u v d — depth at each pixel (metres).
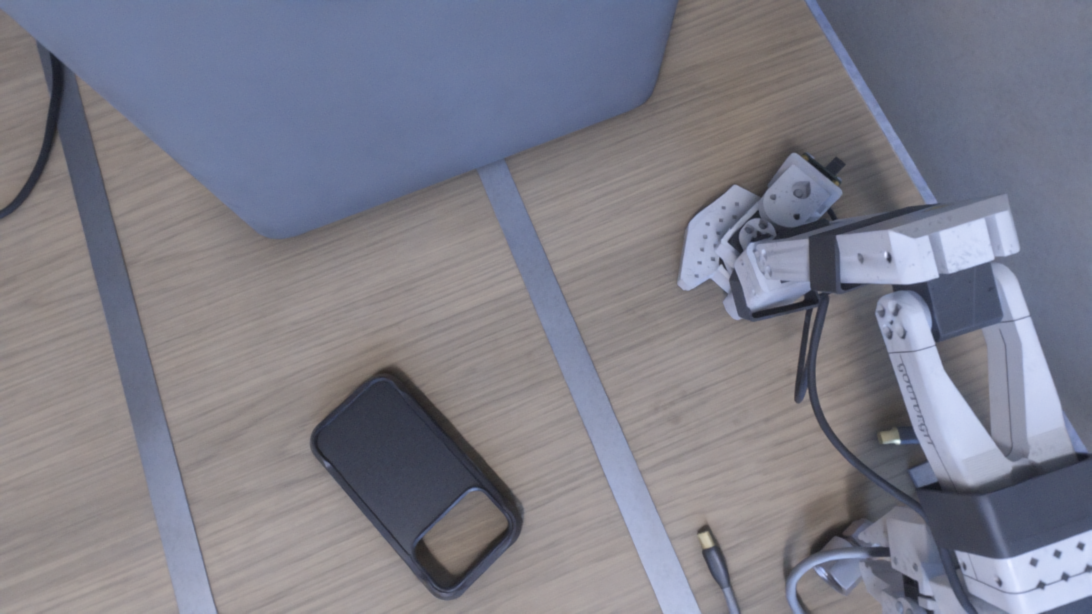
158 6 0.292
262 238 0.540
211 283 0.531
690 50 0.578
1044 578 0.260
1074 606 0.264
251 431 0.502
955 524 0.279
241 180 0.432
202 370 0.514
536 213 0.542
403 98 0.419
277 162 0.429
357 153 0.455
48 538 0.484
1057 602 0.260
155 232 0.542
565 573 0.474
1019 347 0.279
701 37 0.581
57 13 0.277
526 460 0.494
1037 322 0.543
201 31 0.313
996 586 0.268
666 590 0.469
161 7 0.293
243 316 0.524
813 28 0.582
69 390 0.511
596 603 0.469
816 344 0.324
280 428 0.502
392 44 0.370
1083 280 0.489
